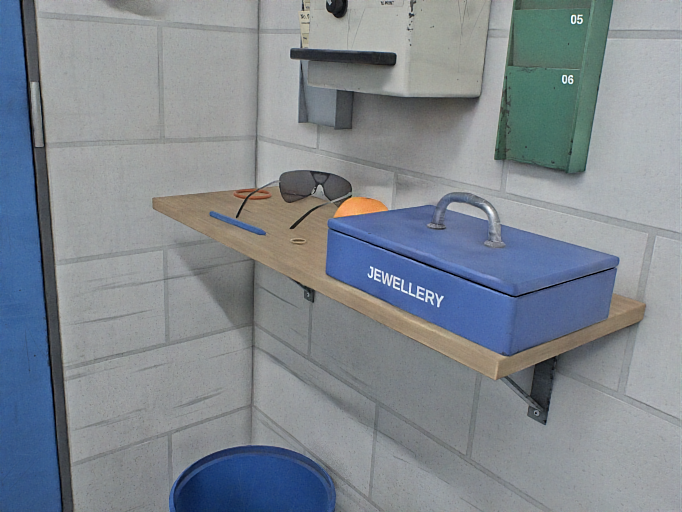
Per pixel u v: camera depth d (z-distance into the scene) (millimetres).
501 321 558
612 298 723
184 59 1156
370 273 686
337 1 813
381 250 667
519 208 829
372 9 785
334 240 727
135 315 1227
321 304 1200
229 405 1424
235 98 1239
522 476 886
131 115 1123
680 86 656
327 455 1256
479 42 818
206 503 1252
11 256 1062
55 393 1168
